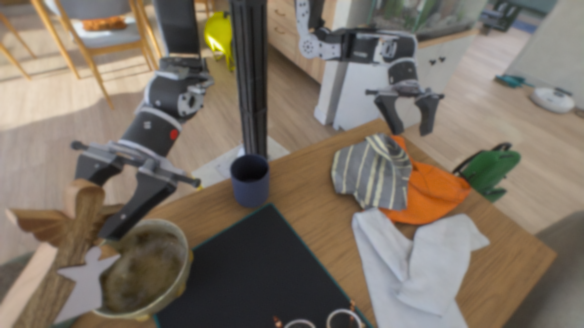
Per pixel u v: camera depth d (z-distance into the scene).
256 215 0.519
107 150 0.312
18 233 1.199
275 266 0.451
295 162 0.633
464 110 2.248
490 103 2.367
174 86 0.327
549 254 0.512
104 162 0.297
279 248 0.474
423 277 0.447
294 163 0.630
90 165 0.295
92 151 0.306
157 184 0.285
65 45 2.500
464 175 1.381
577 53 2.331
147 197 0.278
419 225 0.535
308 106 2.103
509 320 0.504
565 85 2.471
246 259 0.456
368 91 0.491
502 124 2.142
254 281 0.431
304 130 1.886
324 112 1.905
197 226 0.495
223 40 2.201
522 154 1.890
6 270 0.342
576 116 2.326
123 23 1.727
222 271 0.438
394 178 0.589
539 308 0.461
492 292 0.452
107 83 2.107
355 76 1.552
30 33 2.619
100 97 1.969
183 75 0.334
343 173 0.608
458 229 0.512
